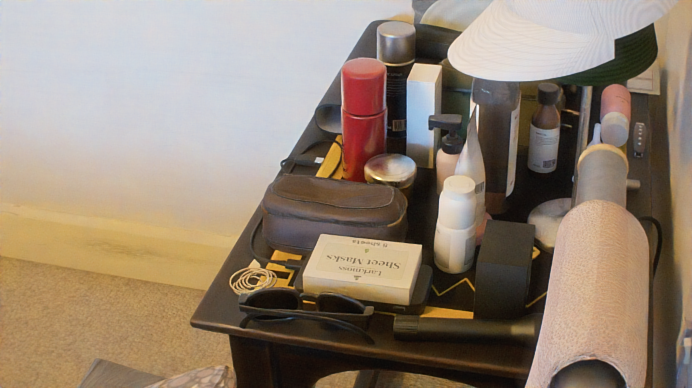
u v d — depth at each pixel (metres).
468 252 0.994
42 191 1.990
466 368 0.895
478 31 0.891
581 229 0.607
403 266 0.960
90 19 1.723
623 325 0.524
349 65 1.103
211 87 1.734
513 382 0.946
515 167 1.100
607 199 0.656
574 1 0.815
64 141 1.898
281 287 0.927
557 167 1.185
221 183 1.847
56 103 1.851
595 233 0.597
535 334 0.878
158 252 1.966
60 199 1.987
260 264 1.036
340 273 0.953
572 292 0.555
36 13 1.747
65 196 1.979
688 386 0.767
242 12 1.634
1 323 1.904
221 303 0.981
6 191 2.021
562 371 0.524
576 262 0.579
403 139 1.257
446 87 1.193
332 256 0.978
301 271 0.994
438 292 0.983
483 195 1.035
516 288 0.905
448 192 0.961
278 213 1.023
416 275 0.970
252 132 1.763
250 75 1.698
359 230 1.006
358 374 1.666
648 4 0.821
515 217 1.095
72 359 1.809
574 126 1.274
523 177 1.168
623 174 0.697
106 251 2.007
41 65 1.810
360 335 0.911
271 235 1.037
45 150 1.925
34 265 2.076
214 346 1.836
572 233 0.610
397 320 0.913
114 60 1.758
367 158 1.136
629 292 0.553
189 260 1.954
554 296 0.570
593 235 0.596
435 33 1.260
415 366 0.968
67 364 1.797
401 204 1.023
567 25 0.835
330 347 0.927
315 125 1.299
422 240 1.063
